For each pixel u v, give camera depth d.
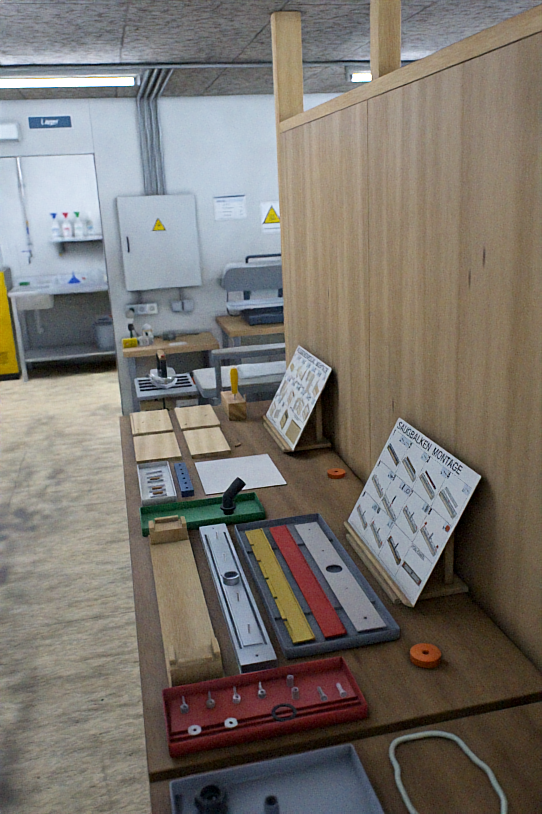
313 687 1.272
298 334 2.802
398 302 1.786
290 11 2.645
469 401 1.476
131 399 5.146
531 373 1.242
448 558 1.550
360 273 2.033
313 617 1.482
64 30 2.767
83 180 7.458
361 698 1.217
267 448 2.496
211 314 5.109
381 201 1.823
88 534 3.854
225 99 4.744
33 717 2.494
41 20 2.601
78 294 7.754
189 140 4.763
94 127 4.615
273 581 1.605
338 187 2.139
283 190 2.785
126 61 3.438
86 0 2.374
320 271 2.416
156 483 2.226
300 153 2.497
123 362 5.062
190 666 1.277
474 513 1.509
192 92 4.546
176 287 5.003
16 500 4.348
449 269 1.499
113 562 3.540
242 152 4.858
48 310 7.730
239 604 1.502
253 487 2.161
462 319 1.467
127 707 2.520
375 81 1.776
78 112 4.571
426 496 1.575
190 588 1.600
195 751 1.139
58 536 3.848
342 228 2.144
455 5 2.683
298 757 1.089
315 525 1.869
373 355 2.003
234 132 4.812
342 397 2.329
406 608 1.505
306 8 2.618
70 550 3.685
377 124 1.793
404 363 1.791
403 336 1.779
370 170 1.873
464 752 1.115
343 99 2.014
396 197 1.727
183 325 5.086
